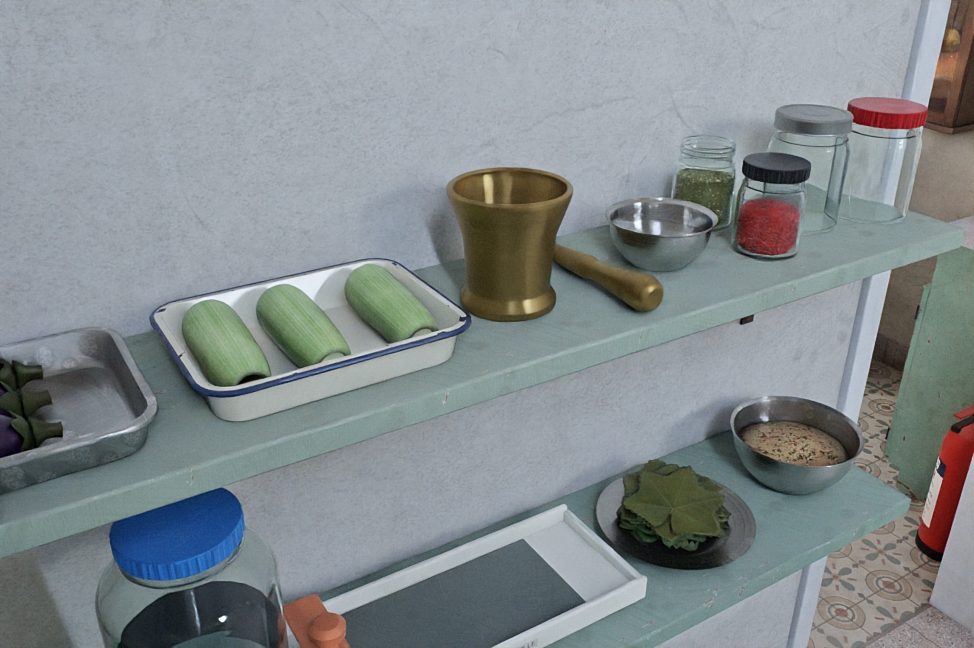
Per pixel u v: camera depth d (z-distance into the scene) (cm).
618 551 105.6
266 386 62.4
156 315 72.0
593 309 81.2
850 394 140.7
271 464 62.8
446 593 96.9
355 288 76.1
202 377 69.8
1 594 79.6
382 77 79.8
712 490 108.4
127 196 72.1
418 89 82.2
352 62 77.8
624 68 93.9
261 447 61.9
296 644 90.7
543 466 111.2
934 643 234.4
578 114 93.0
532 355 73.5
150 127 71.0
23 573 79.9
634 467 121.0
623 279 80.1
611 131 96.2
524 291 78.2
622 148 98.0
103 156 70.0
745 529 106.6
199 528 70.8
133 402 65.0
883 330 365.1
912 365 276.5
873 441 317.4
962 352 261.2
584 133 94.4
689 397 121.4
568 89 91.1
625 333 77.2
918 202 338.5
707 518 104.0
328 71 77.0
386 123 81.8
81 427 63.5
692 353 118.1
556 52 88.6
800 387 135.0
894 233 98.5
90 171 69.9
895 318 359.0
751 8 100.1
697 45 98.0
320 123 78.4
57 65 65.9
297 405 66.0
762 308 85.9
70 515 56.2
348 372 66.9
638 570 102.8
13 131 66.0
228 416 63.8
